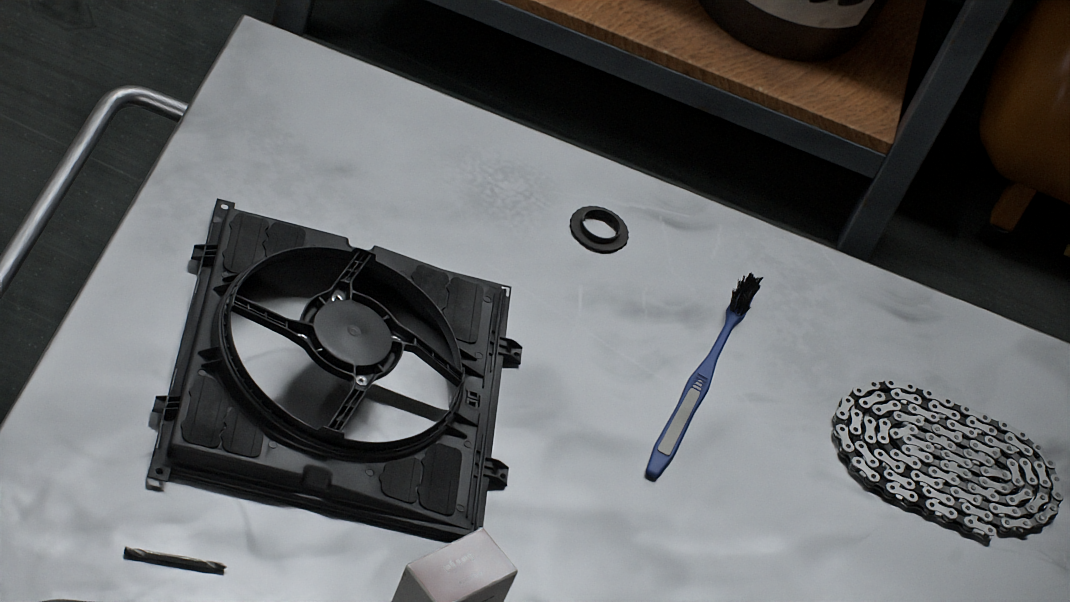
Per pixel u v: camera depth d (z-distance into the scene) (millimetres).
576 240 1475
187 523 1248
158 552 1225
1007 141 2786
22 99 2631
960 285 2861
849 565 1358
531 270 1446
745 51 2740
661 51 2698
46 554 1211
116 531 1232
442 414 1348
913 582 1363
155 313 1339
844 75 2762
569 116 2868
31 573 1201
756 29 2721
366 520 1281
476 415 1346
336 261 1405
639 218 1504
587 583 1296
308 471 1274
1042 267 2926
